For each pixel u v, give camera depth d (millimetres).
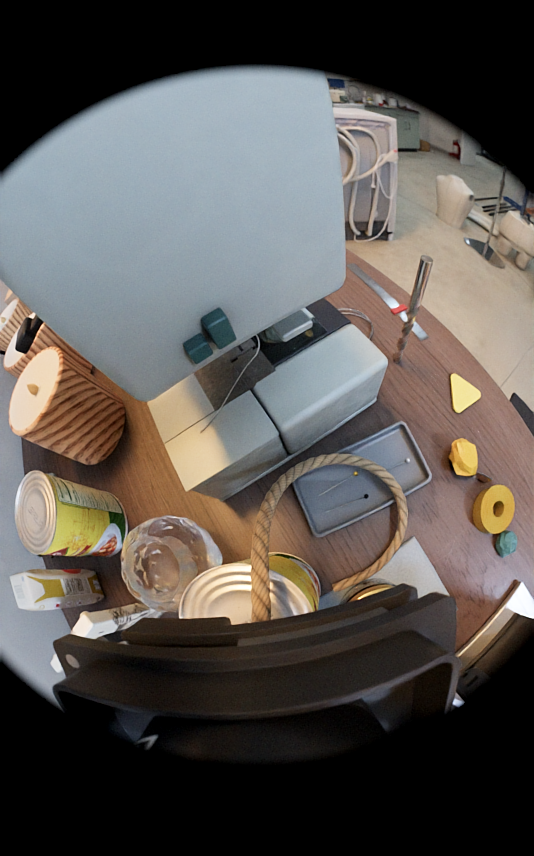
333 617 60
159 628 63
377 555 206
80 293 61
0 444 315
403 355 269
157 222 57
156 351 94
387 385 261
